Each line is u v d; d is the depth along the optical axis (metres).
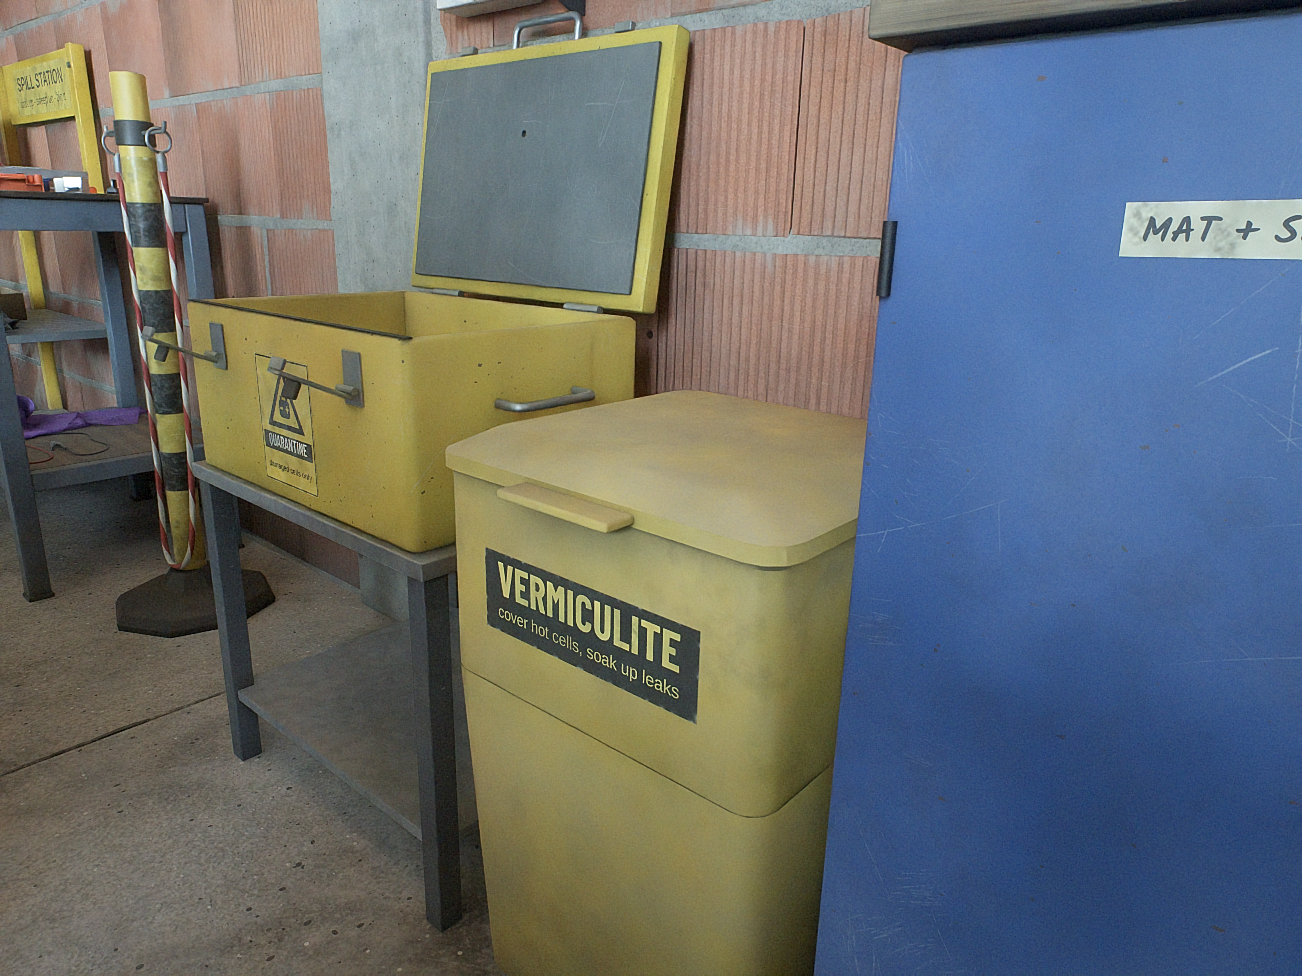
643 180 1.036
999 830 0.508
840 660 0.672
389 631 1.446
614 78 1.056
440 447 0.866
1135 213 0.401
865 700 0.550
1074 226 0.419
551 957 0.855
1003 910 0.516
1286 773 0.406
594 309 1.094
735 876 0.655
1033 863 0.498
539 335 0.935
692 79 1.059
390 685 1.280
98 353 2.599
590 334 0.993
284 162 1.704
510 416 0.927
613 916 0.769
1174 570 0.420
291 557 2.035
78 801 1.189
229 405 1.079
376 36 1.407
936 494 0.492
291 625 1.711
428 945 0.970
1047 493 0.452
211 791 1.216
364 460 0.897
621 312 1.209
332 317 1.248
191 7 1.824
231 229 1.902
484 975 0.934
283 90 1.657
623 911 0.757
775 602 0.586
